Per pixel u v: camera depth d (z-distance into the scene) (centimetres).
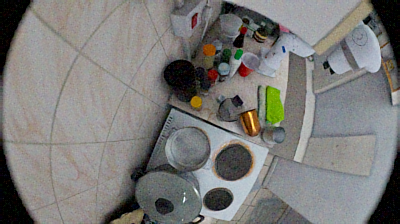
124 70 20.2
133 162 39.5
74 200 9.4
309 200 47.6
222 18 46.4
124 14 12.5
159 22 22.2
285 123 120.1
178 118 55.8
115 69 17.6
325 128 67.7
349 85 42.1
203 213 46.4
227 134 54.5
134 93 27.1
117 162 28.1
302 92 102.3
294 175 84.1
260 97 53.4
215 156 52.6
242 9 74.0
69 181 9.5
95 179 18.2
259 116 52.4
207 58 43.1
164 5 19.6
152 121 45.4
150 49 25.1
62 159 8.7
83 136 14.0
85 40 8.7
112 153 24.8
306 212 41.6
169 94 52.0
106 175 23.0
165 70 35.6
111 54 15.0
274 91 52.8
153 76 32.7
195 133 45.9
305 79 100.4
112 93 19.4
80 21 6.1
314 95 93.9
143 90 30.7
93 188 17.1
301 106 98.5
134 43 19.0
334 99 62.3
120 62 18.1
